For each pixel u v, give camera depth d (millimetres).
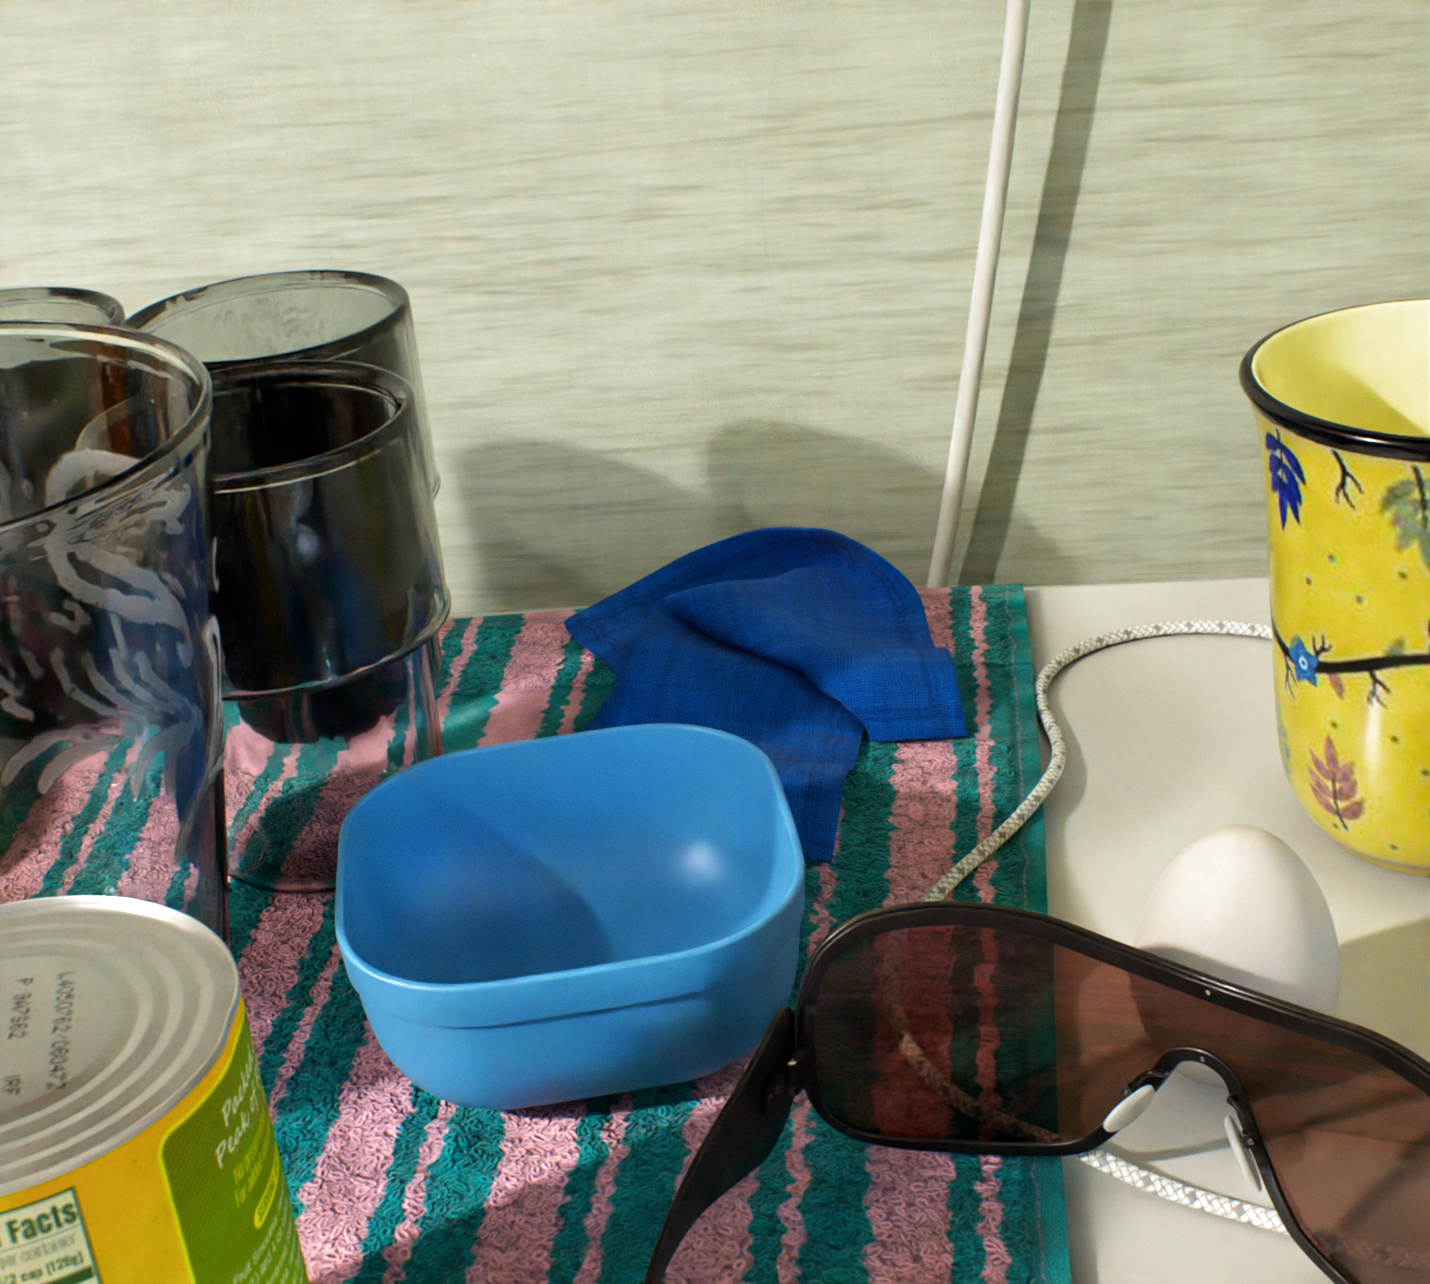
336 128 711
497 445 759
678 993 434
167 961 343
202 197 725
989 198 686
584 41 692
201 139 716
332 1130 463
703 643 629
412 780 507
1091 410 736
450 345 743
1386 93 681
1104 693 614
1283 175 695
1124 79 685
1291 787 532
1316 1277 406
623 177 712
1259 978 429
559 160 711
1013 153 698
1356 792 505
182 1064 318
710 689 606
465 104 704
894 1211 426
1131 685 617
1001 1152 436
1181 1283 407
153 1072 317
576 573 779
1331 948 438
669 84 697
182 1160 315
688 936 506
